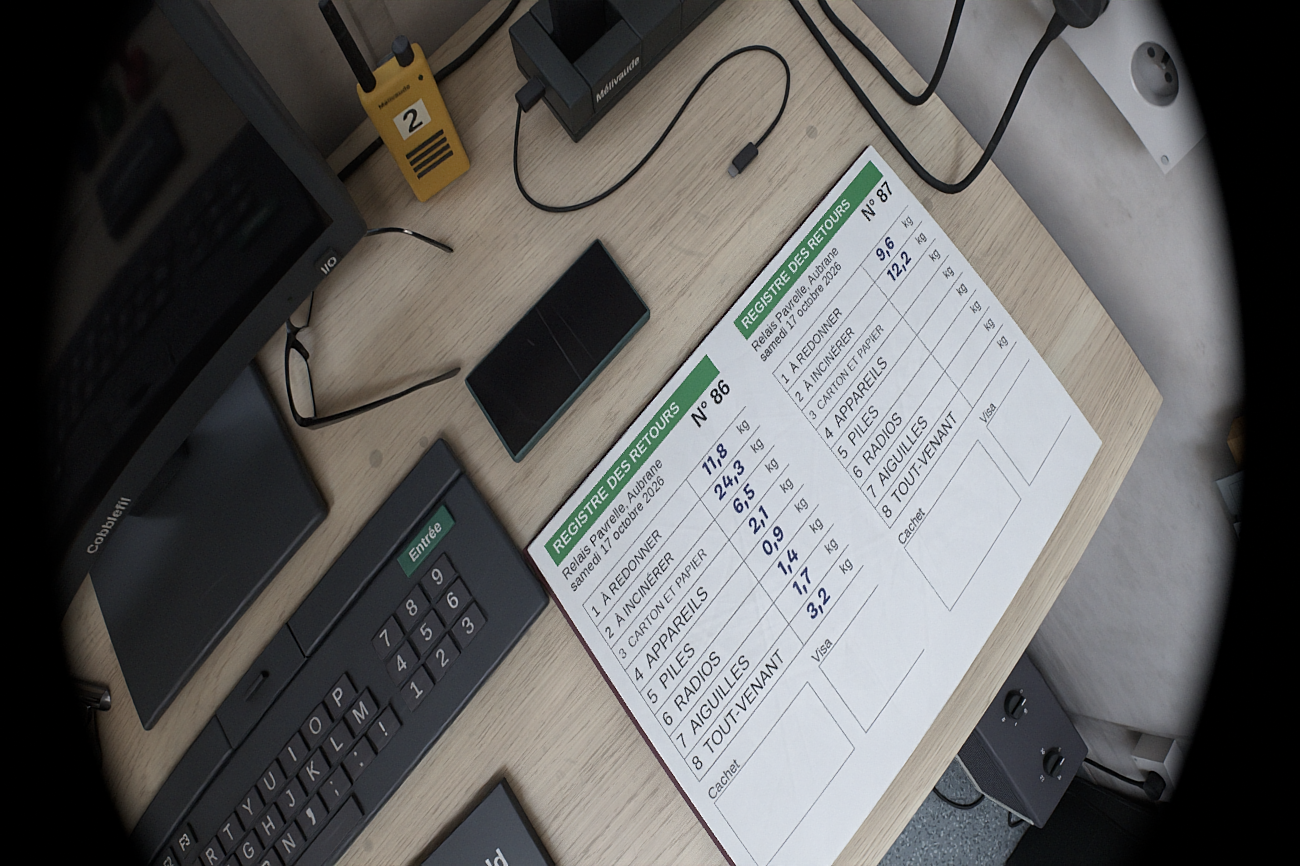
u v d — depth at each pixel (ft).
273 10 1.301
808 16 1.687
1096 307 1.520
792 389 1.442
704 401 1.439
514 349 1.475
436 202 1.611
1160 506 1.732
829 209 1.534
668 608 1.347
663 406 1.438
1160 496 1.713
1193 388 1.402
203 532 1.391
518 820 1.265
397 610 1.342
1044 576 1.384
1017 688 2.859
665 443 1.422
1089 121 1.325
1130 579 2.048
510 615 1.347
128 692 1.358
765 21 1.711
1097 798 3.013
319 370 1.523
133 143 0.728
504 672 1.370
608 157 1.628
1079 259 1.579
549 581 1.364
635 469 1.410
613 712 1.349
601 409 1.488
